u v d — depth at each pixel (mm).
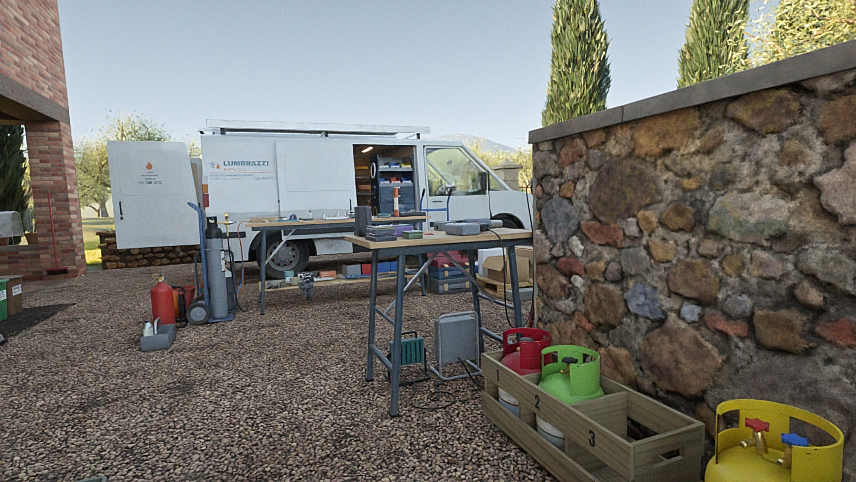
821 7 5054
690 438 1285
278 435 1913
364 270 4722
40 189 6792
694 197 1341
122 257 8014
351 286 5381
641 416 1506
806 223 1085
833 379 1041
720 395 1304
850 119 977
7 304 4397
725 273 1267
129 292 5540
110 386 2521
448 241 2020
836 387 1034
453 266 4744
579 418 1385
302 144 5910
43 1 6535
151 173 5371
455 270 4754
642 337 1557
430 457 1720
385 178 6820
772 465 911
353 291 5060
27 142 6688
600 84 12201
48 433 2000
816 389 1070
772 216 1130
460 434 1870
